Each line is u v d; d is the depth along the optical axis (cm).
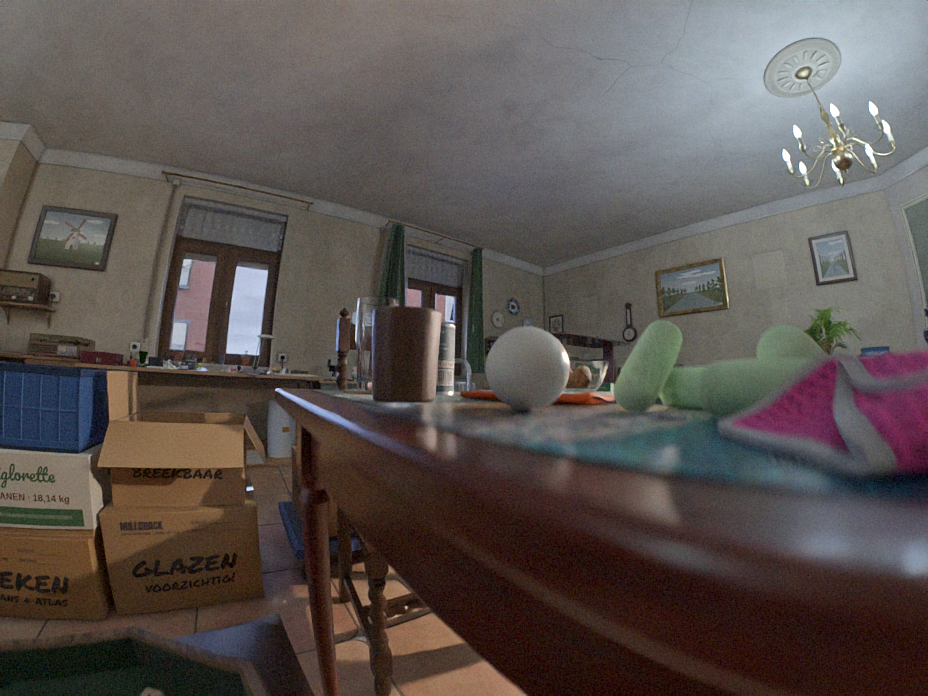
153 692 13.1
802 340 13.0
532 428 13.9
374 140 238.9
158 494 73.3
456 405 27.0
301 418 25.6
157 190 236.3
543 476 6.8
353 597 76.0
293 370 284.9
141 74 135.0
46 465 51.4
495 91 188.8
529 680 10.1
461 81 181.0
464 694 55.5
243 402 279.7
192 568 72.2
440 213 365.5
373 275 369.9
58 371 57.2
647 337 22.6
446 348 49.5
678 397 21.1
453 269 442.4
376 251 373.8
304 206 323.3
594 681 8.0
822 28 89.8
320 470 38.3
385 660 54.0
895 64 83.3
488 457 8.7
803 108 147.2
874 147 150.9
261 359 302.1
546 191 311.1
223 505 83.4
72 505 54.2
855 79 108.1
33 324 170.0
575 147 240.6
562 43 147.2
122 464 63.1
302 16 126.4
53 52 91.6
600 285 458.1
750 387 13.1
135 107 159.5
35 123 133.9
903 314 173.2
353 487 27.6
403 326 29.6
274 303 314.9
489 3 126.0
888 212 178.6
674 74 154.4
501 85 183.3
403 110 207.0
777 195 253.6
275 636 26.4
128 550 62.3
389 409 21.5
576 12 126.4
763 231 282.4
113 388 72.4
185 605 68.7
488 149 251.3
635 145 228.2
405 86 184.7
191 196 257.2
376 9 128.1
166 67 136.6
